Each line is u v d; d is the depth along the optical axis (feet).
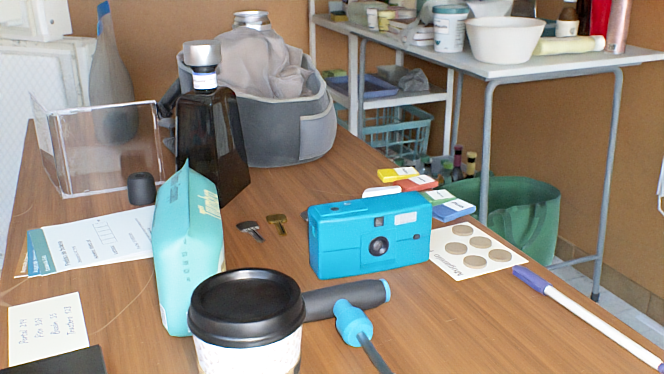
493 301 1.740
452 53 5.330
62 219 2.266
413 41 5.724
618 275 6.207
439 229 2.151
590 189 6.442
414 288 1.807
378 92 8.143
